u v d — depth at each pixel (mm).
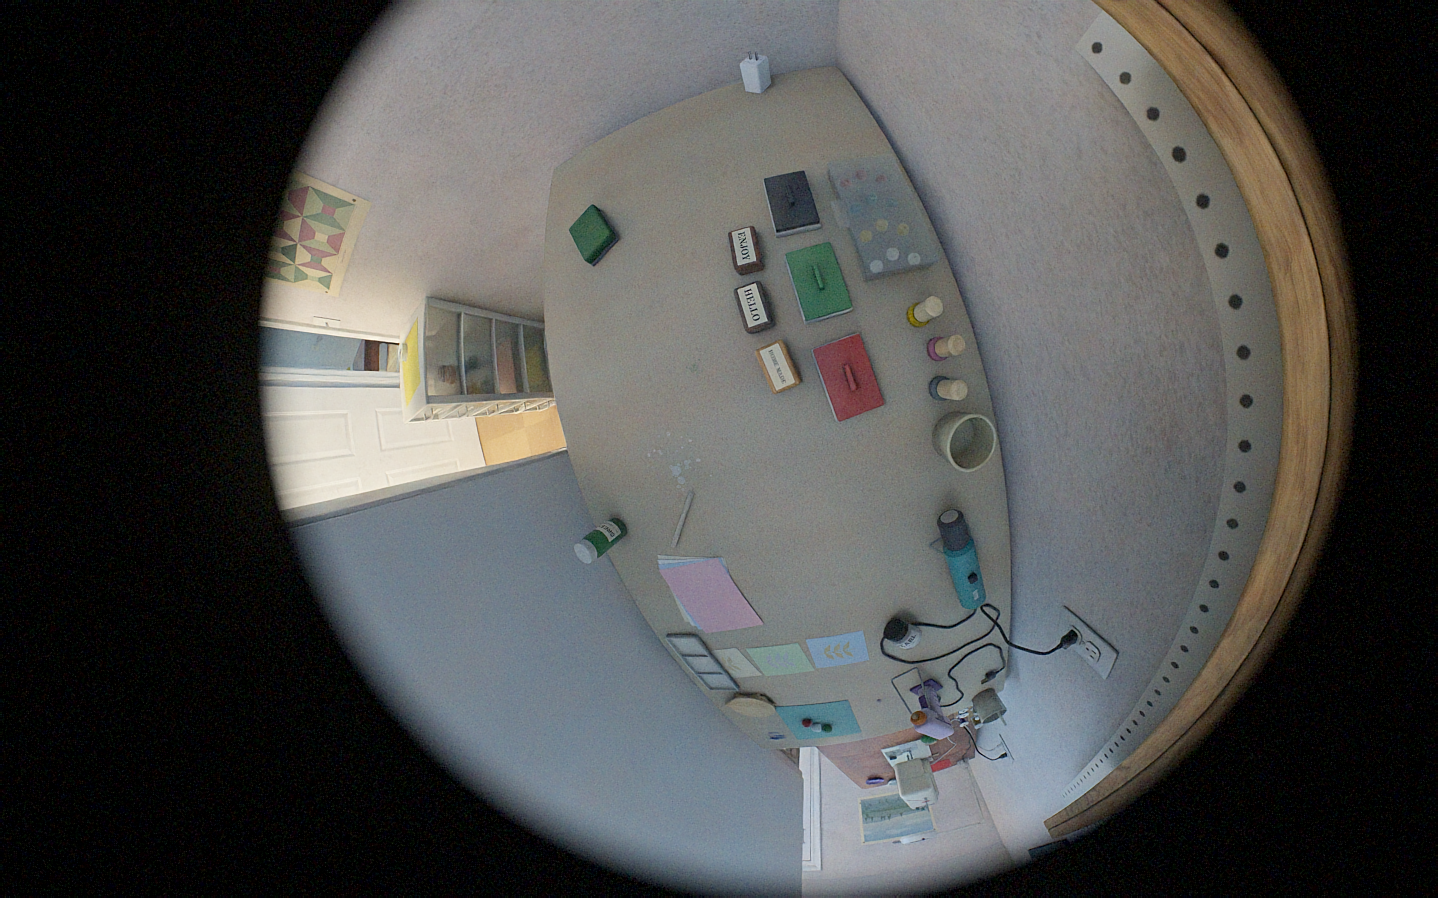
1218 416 59
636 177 368
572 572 272
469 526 149
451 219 307
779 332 350
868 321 350
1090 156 113
